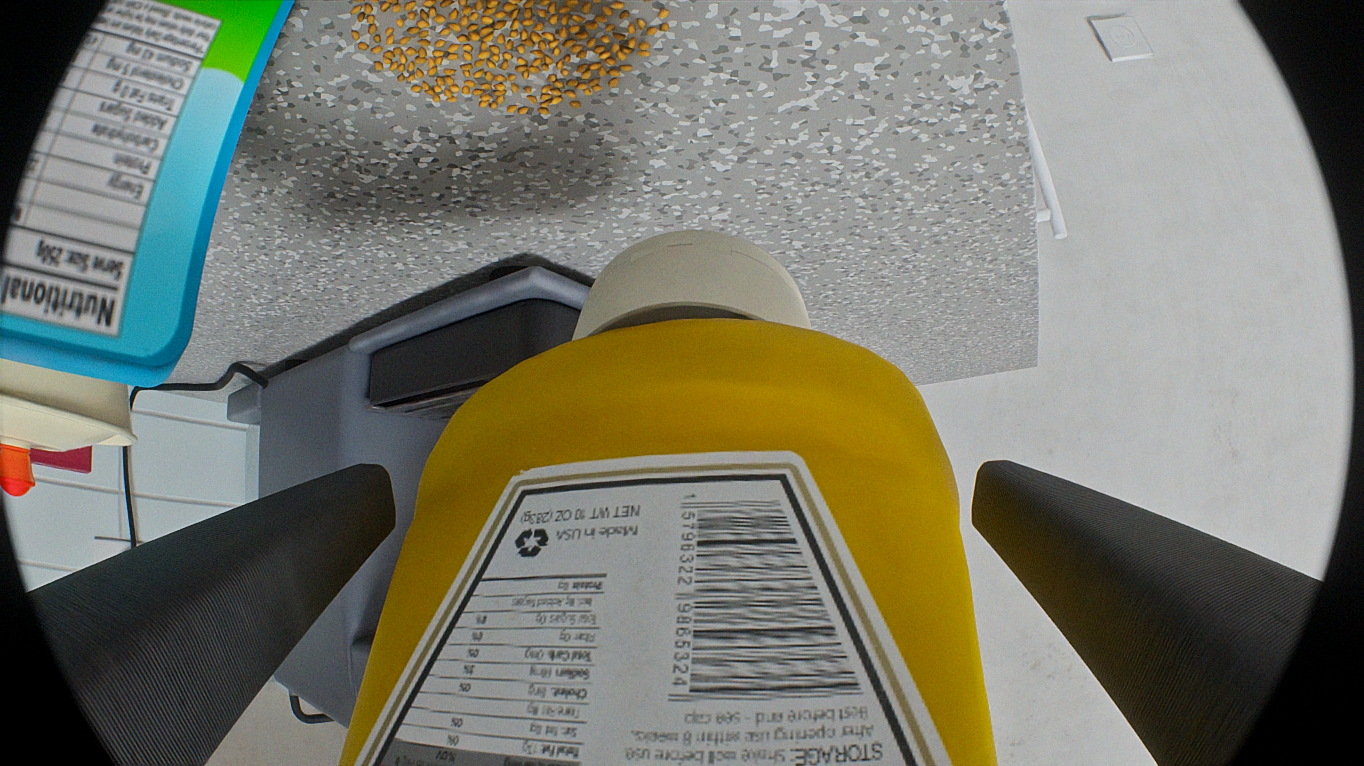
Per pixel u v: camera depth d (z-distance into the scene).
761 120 0.148
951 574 0.052
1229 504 0.471
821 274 0.256
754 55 0.123
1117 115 0.601
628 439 0.067
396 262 0.220
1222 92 0.498
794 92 0.136
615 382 0.072
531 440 0.070
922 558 0.053
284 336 0.295
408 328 0.251
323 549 0.051
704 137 0.156
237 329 0.275
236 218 0.166
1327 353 0.397
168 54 0.058
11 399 0.106
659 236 0.104
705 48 0.120
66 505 0.305
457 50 0.113
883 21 0.108
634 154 0.163
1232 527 0.463
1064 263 0.636
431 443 0.312
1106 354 0.595
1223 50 0.488
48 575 0.269
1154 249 0.568
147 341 0.058
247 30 0.070
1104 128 0.612
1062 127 0.647
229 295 0.229
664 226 0.208
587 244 0.219
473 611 0.055
